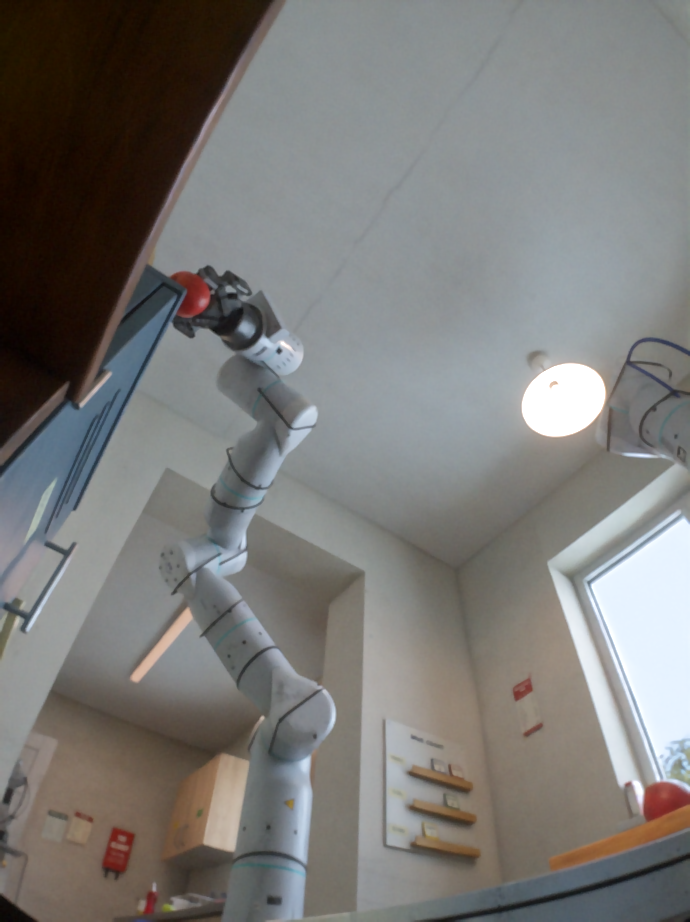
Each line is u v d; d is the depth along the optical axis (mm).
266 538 2186
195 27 194
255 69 1509
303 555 2240
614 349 2018
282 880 697
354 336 2020
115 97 209
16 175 227
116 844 3245
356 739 1683
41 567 1395
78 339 277
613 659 1878
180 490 2044
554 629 1999
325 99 1558
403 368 2095
